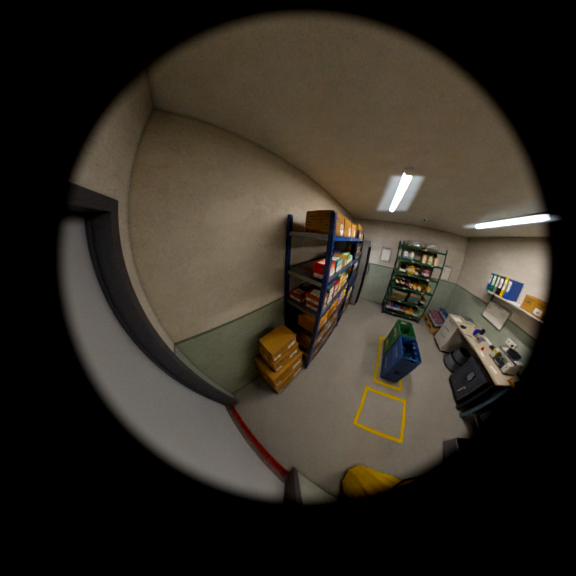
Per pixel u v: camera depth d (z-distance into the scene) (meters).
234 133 0.333
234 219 0.544
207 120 0.182
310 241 1.262
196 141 0.215
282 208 0.823
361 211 2.067
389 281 2.532
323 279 0.743
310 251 1.307
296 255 1.103
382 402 0.453
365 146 0.415
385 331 1.682
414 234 1.946
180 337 0.306
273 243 0.834
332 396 0.682
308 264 1.194
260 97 0.156
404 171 0.471
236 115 0.218
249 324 0.756
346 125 0.300
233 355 0.623
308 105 0.214
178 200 0.271
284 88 0.130
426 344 1.011
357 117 0.235
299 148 0.542
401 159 0.395
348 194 1.310
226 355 0.567
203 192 0.358
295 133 0.401
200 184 0.331
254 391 0.669
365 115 0.211
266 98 0.166
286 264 0.969
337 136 0.393
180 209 0.291
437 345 0.855
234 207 0.524
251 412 0.411
